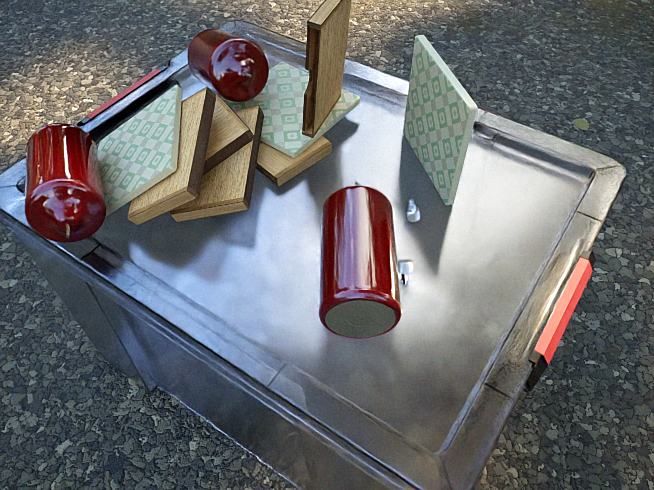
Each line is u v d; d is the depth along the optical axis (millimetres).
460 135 404
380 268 357
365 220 380
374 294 342
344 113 512
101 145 498
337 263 362
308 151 488
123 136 480
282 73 548
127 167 446
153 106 473
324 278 366
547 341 369
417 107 471
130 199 430
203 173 456
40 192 382
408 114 494
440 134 438
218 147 452
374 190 401
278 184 473
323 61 435
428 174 481
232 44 466
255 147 464
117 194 434
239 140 455
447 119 419
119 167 455
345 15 446
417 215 443
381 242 372
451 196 451
